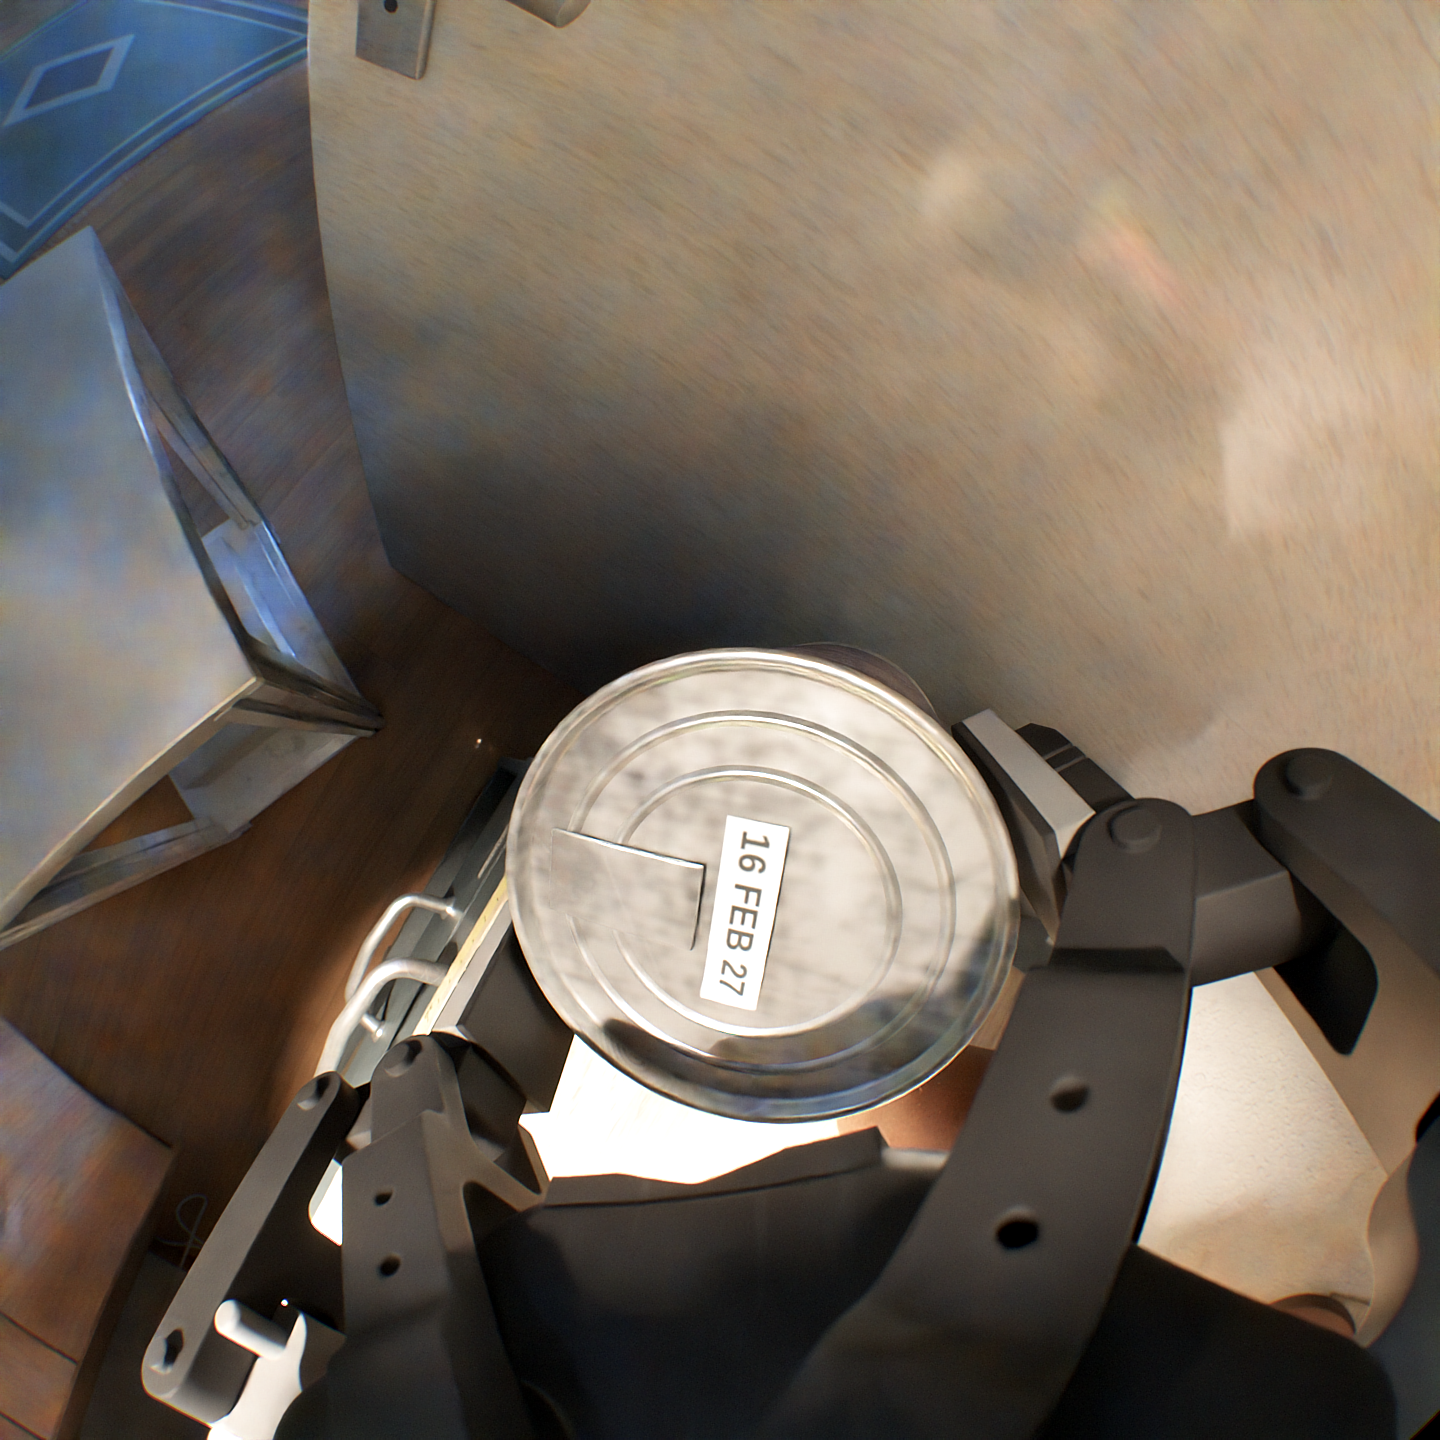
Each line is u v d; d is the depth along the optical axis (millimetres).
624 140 158
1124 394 162
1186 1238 241
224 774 703
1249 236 87
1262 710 241
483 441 419
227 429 833
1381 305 70
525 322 278
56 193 536
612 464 373
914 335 191
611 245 210
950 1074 222
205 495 816
